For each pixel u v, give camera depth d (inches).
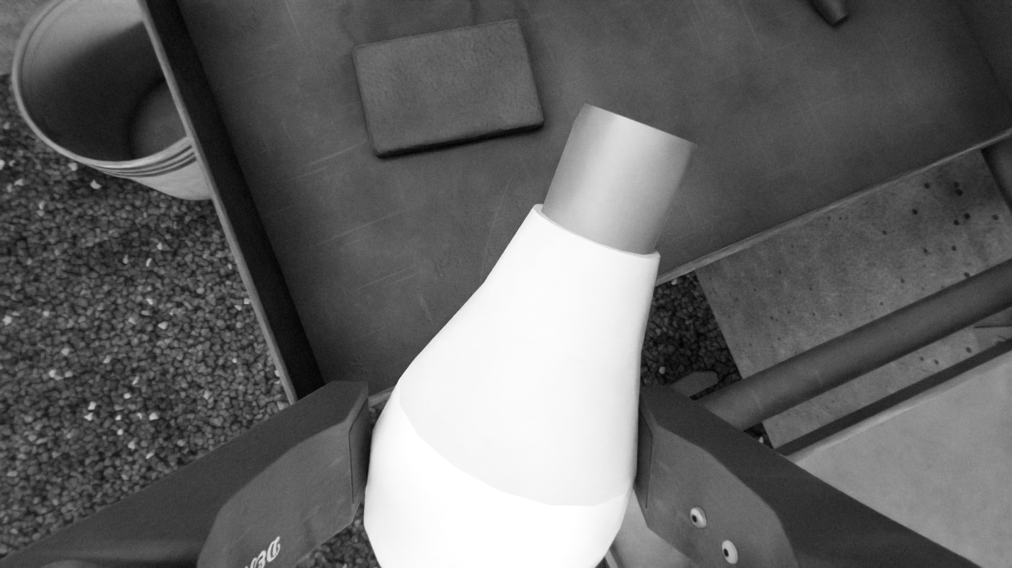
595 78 13.71
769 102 13.97
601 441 4.73
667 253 13.36
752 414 11.44
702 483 4.49
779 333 37.36
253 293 10.27
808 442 10.17
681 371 45.08
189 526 3.47
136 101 43.53
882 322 12.10
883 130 14.12
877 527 3.57
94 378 41.82
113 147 41.14
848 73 14.22
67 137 35.81
